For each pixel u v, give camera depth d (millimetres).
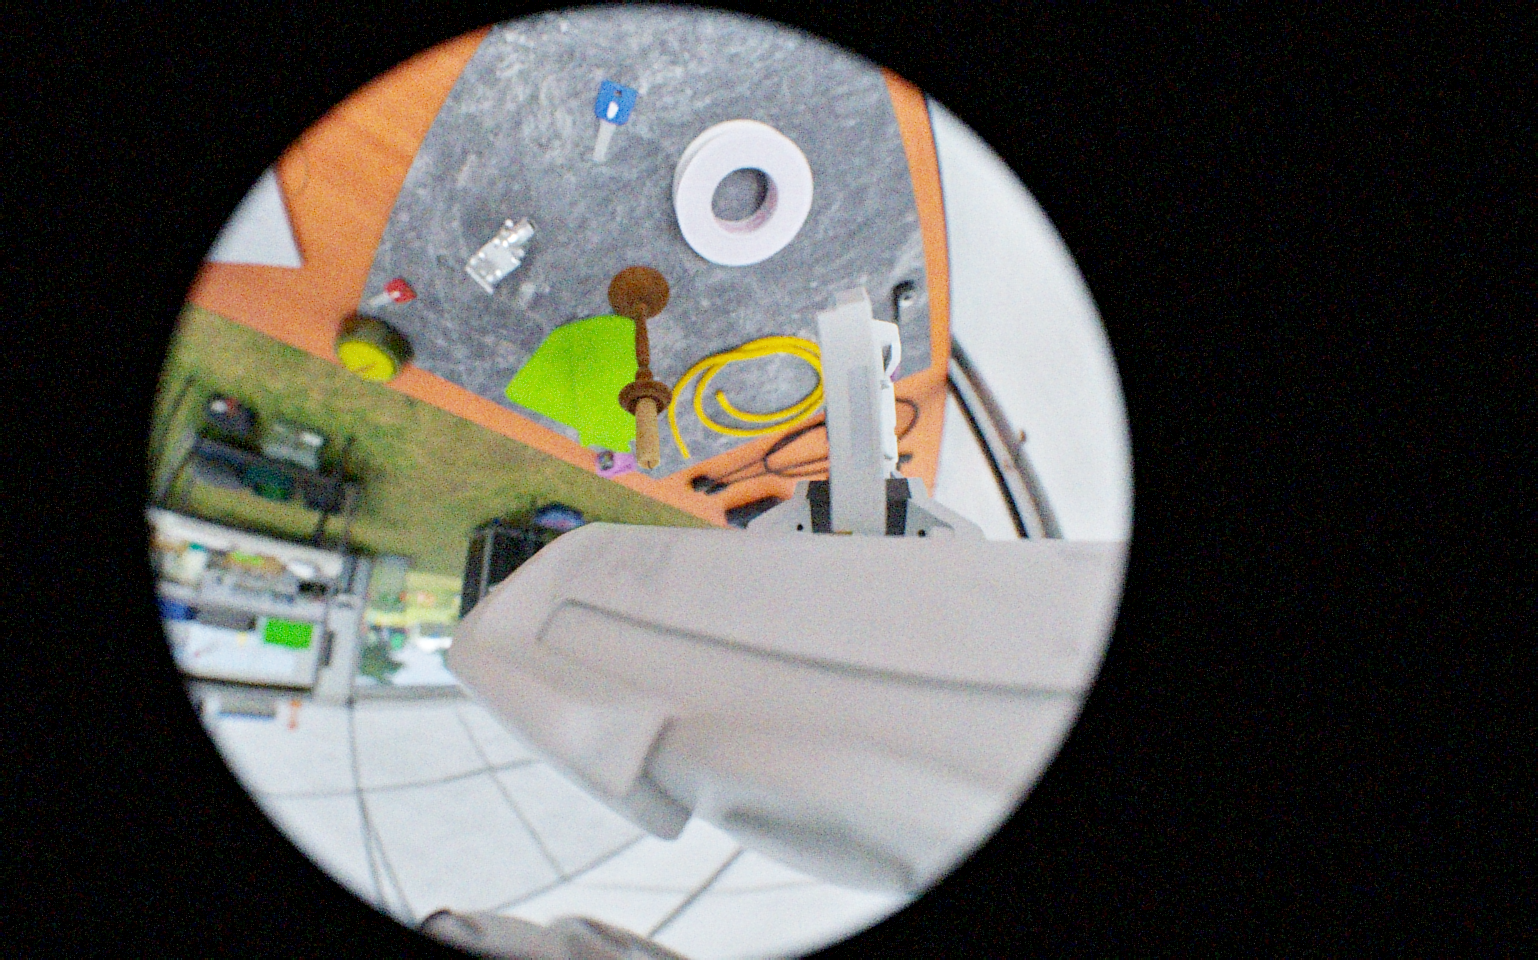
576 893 1840
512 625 81
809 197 183
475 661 64
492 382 384
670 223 228
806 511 109
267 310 241
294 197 161
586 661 70
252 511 2575
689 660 62
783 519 104
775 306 300
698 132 167
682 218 203
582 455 563
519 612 86
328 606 1711
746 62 126
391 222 201
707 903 1327
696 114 157
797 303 295
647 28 111
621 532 111
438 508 2661
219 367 1000
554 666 65
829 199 202
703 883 1441
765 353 338
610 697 53
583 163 185
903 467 645
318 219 183
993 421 330
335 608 3361
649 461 210
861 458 81
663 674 61
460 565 4849
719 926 1071
